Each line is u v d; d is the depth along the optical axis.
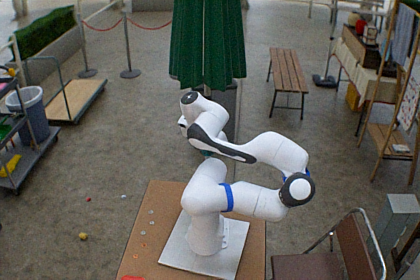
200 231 1.272
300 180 1.035
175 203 1.599
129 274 1.266
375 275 1.193
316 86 4.167
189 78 1.780
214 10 1.579
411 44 2.159
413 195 1.520
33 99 2.678
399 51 2.295
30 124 2.771
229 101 2.836
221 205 1.122
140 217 1.523
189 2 1.566
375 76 2.838
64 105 3.563
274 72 3.493
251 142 1.138
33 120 2.773
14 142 2.952
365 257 1.283
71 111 3.450
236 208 1.125
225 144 1.142
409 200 1.493
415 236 1.791
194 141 1.158
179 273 1.279
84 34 5.626
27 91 2.908
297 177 1.043
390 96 2.820
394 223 1.490
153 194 1.647
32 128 2.804
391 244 1.590
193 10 1.593
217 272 1.269
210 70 1.731
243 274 1.273
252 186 1.138
